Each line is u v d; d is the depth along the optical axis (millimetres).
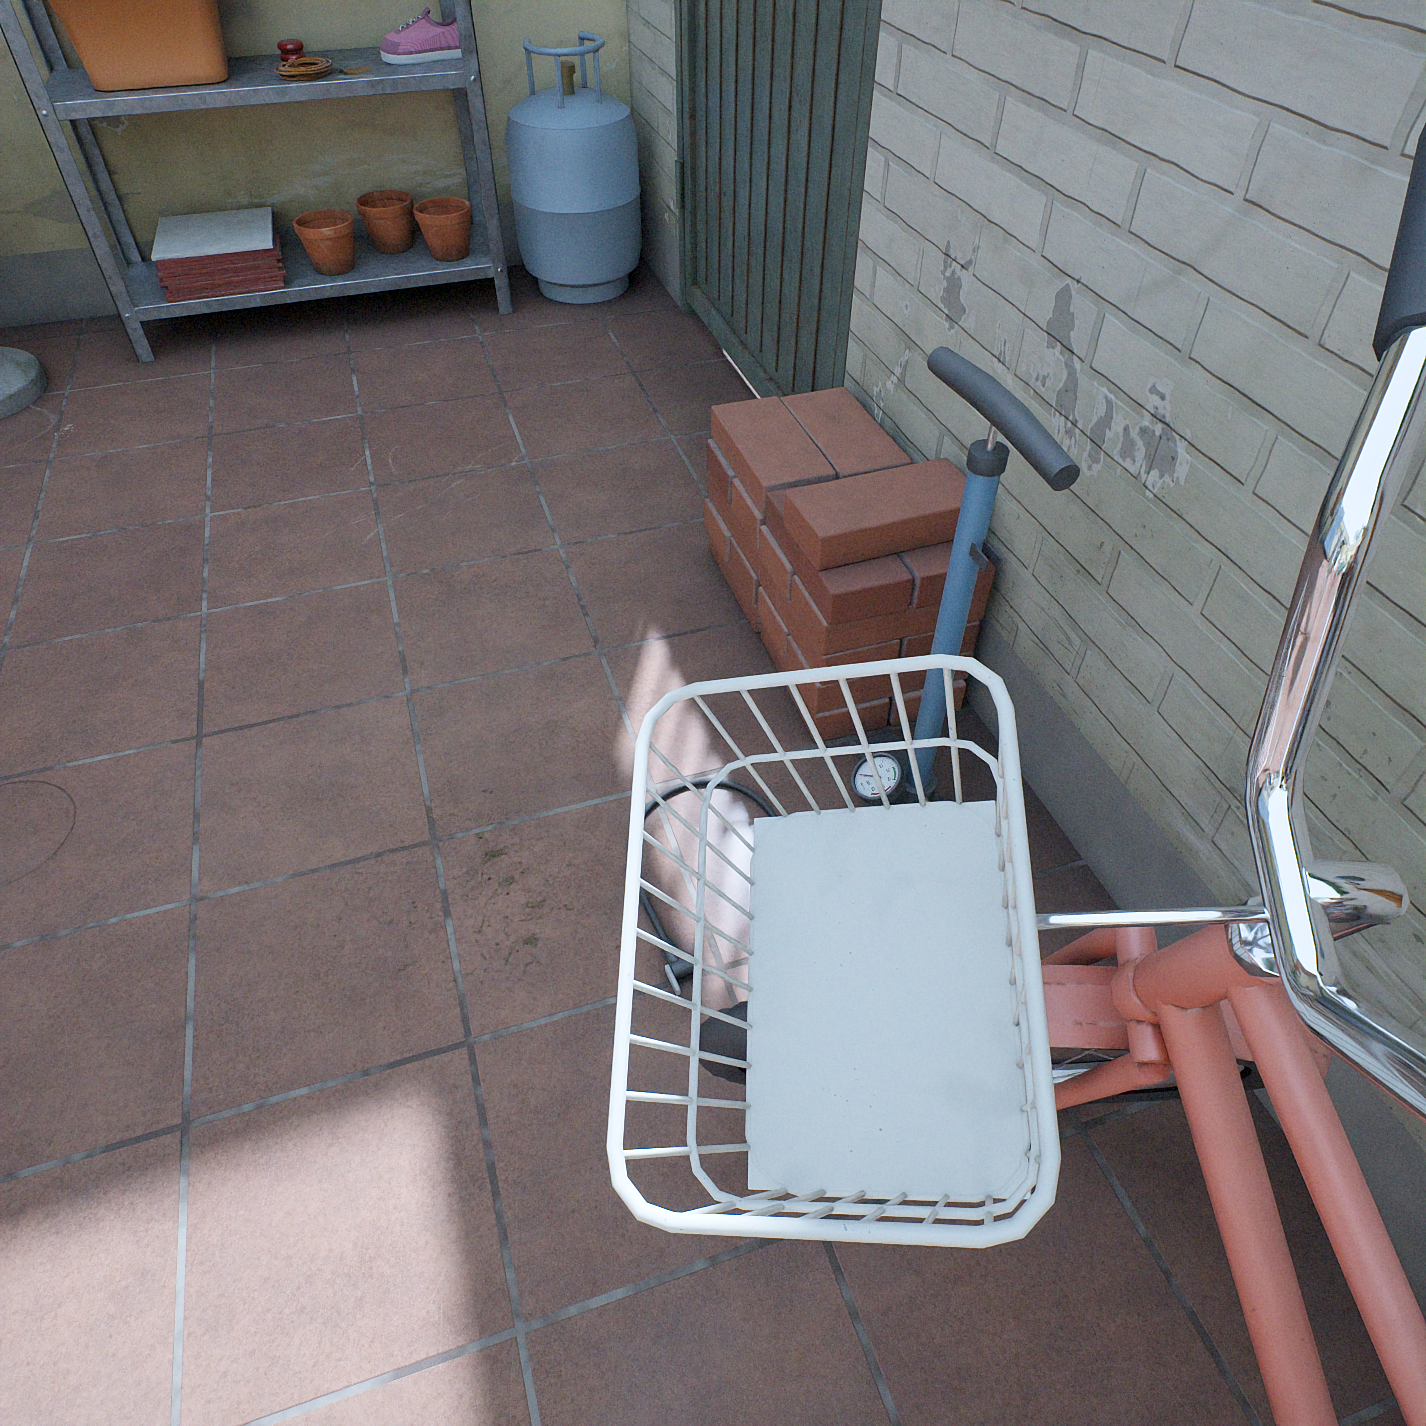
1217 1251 990
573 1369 919
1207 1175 583
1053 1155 405
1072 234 1077
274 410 2163
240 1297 960
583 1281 971
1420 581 783
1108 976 662
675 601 1706
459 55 2210
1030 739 1387
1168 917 449
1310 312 823
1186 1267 980
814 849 672
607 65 2476
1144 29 922
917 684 1461
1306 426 851
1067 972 666
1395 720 832
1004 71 1125
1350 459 353
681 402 2191
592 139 2272
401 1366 920
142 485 1955
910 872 646
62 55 2130
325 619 1670
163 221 2346
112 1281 969
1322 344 819
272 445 2061
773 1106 611
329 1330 941
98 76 1993
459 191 2560
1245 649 972
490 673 1579
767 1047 627
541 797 1399
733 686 544
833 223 1648
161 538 1831
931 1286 968
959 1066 589
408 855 1329
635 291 2605
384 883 1297
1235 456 931
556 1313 952
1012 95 1121
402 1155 1054
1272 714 399
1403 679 816
